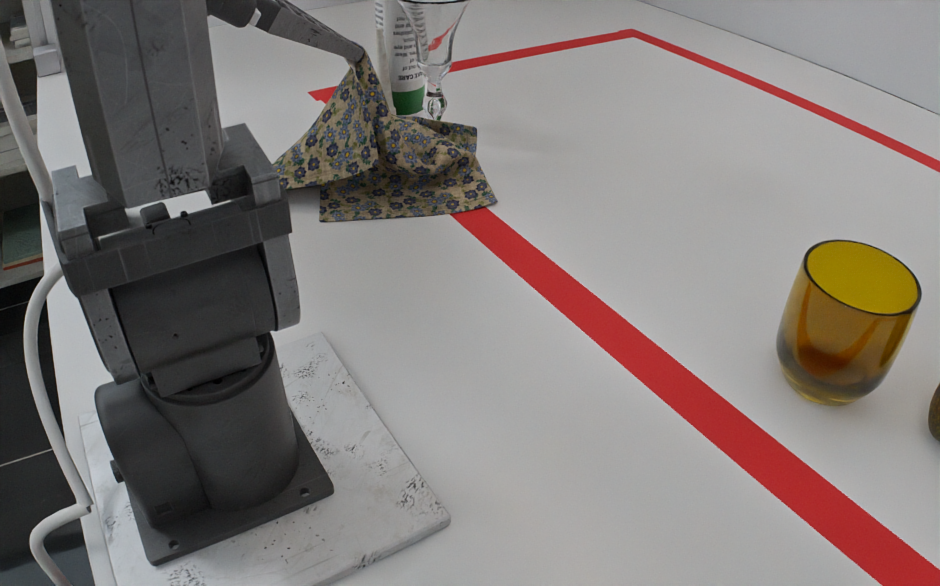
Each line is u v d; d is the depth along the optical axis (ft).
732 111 2.589
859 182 2.097
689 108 2.598
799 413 1.241
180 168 0.721
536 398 1.294
